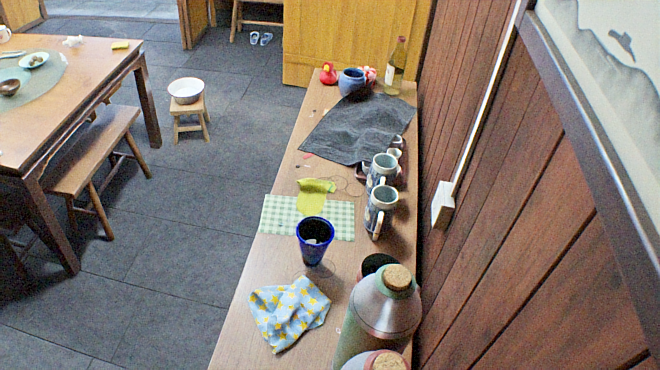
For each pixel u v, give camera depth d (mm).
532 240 524
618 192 283
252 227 2403
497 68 749
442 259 1002
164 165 2790
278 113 3185
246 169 2747
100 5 4963
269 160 2806
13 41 2522
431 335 952
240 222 2430
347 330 782
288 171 1448
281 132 3018
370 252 1201
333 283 1131
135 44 2381
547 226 487
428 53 1813
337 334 1025
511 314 544
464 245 835
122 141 2984
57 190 1979
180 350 1885
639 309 240
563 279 426
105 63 2228
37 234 2147
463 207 898
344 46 3059
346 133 1544
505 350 537
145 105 2667
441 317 900
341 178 1420
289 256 1198
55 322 1978
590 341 354
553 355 413
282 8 3993
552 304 439
